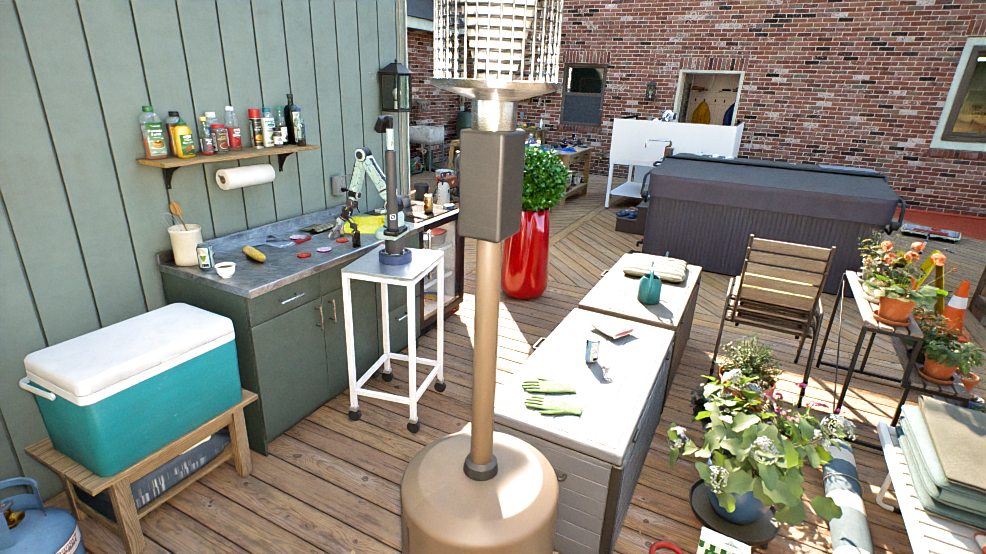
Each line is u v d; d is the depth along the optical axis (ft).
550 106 35.538
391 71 11.543
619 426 6.460
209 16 8.137
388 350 10.342
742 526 7.173
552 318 13.770
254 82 9.045
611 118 33.926
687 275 11.725
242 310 7.530
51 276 6.958
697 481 7.860
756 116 30.158
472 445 4.625
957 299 13.476
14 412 6.902
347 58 10.852
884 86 27.158
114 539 6.894
